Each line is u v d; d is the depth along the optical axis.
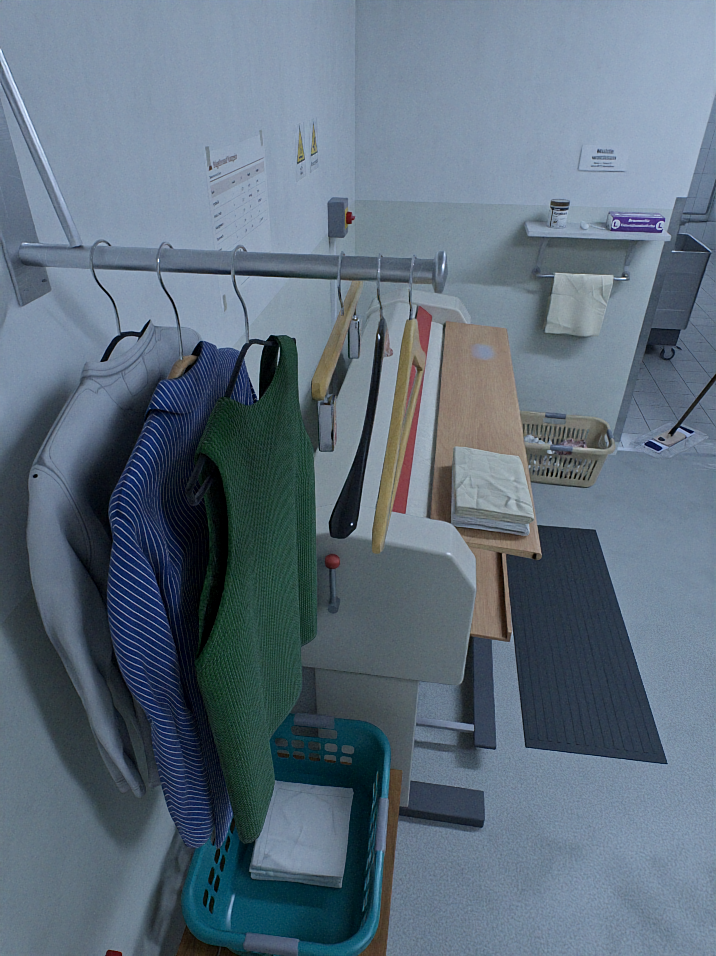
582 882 1.679
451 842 1.765
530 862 1.721
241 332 1.479
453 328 2.470
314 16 1.917
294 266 0.648
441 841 1.767
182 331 0.890
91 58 0.797
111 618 0.640
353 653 1.451
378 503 0.580
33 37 0.687
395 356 2.062
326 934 1.265
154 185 0.992
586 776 1.929
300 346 2.106
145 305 0.995
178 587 0.708
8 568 0.720
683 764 1.963
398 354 2.079
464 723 1.981
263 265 0.652
